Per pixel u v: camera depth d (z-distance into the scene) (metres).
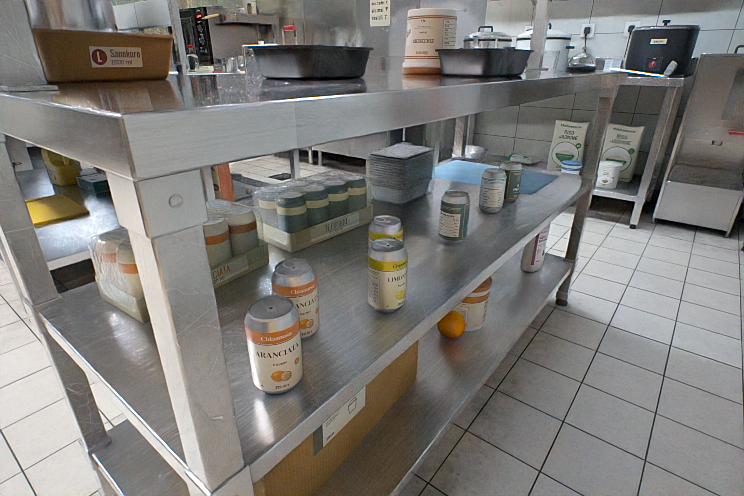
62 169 2.512
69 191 2.445
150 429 0.479
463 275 0.824
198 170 0.297
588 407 1.222
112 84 0.512
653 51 2.370
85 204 2.227
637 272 2.004
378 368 0.599
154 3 1.754
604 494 0.977
